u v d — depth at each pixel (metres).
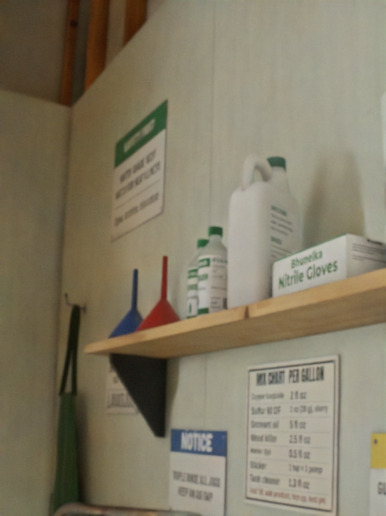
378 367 1.152
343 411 1.219
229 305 1.260
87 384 2.387
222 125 1.720
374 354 1.164
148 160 2.100
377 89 1.220
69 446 2.333
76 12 2.970
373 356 1.166
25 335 2.672
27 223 2.731
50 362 2.713
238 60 1.681
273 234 1.252
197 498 1.634
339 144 1.306
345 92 1.303
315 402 1.285
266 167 1.317
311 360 1.309
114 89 2.448
